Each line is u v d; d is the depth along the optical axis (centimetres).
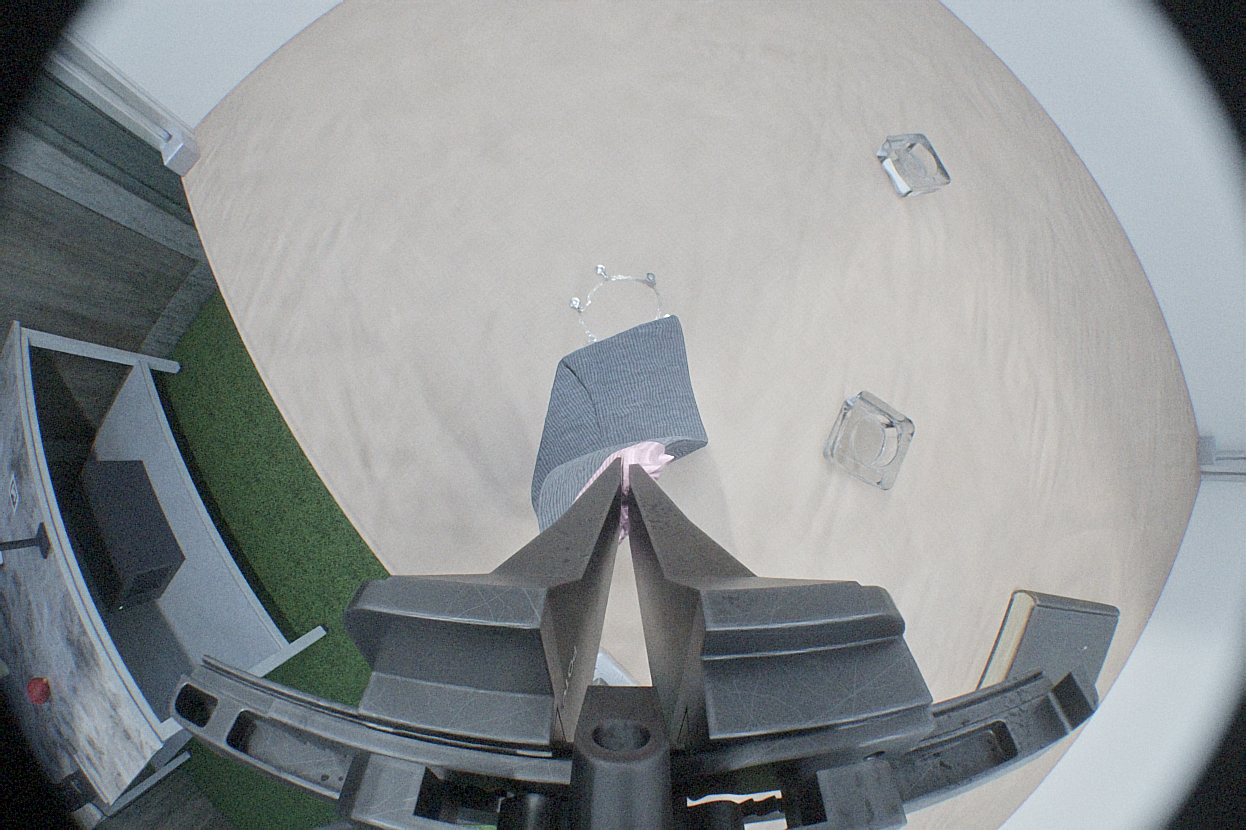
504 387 30.9
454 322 31.0
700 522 30.8
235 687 5.1
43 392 63.2
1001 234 33.4
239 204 31.0
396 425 30.5
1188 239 24.4
